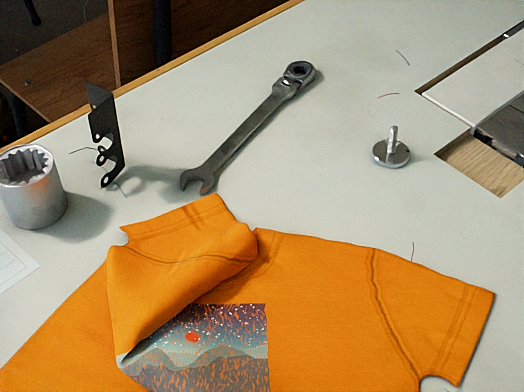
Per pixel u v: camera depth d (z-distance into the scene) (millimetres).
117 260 530
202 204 582
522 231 562
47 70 1183
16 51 1973
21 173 576
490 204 581
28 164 573
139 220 575
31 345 500
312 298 522
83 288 531
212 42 725
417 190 592
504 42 718
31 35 2019
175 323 499
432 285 528
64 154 625
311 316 512
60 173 610
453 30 732
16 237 566
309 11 757
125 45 834
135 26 823
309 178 602
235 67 699
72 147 630
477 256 547
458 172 604
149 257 539
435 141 629
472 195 587
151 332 489
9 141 1743
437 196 587
